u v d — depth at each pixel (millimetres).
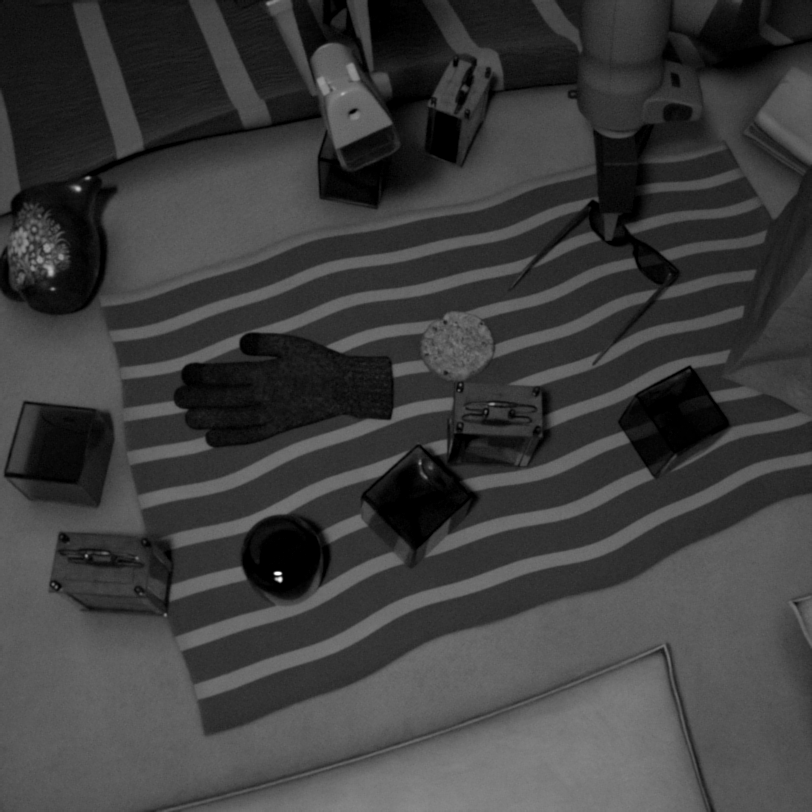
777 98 1240
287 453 939
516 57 1177
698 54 1275
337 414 958
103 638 830
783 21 1352
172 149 1080
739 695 909
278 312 1007
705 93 1267
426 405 988
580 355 1046
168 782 786
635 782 747
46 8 1142
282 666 847
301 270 1034
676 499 989
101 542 775
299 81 1143
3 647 809
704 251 1140
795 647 940
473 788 718
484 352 1010
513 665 886
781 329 945
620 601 932
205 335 980
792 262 902
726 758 879
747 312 1089
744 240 1159
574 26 1268
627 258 1115
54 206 911
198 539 885
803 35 1317
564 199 1138
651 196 1164
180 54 1141
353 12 707
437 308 1042
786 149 1211
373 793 713
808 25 1343
